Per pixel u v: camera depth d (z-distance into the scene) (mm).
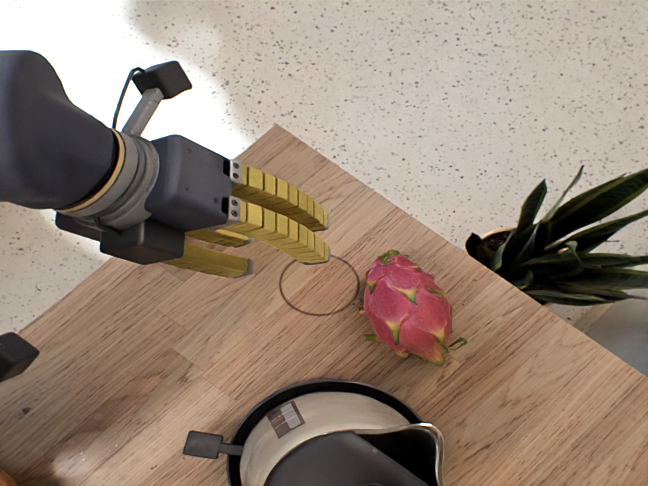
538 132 1780
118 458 731
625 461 760
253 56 1770
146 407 741
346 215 787
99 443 732
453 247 788
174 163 437
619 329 1452
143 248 448
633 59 1828
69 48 1746
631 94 1812
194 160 449
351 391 734
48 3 1762
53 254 1661
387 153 1749
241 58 1768
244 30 1780
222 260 567
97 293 757
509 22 1825
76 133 395
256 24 1785
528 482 750
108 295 757
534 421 761
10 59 359
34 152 370
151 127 1725
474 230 1729
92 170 404
